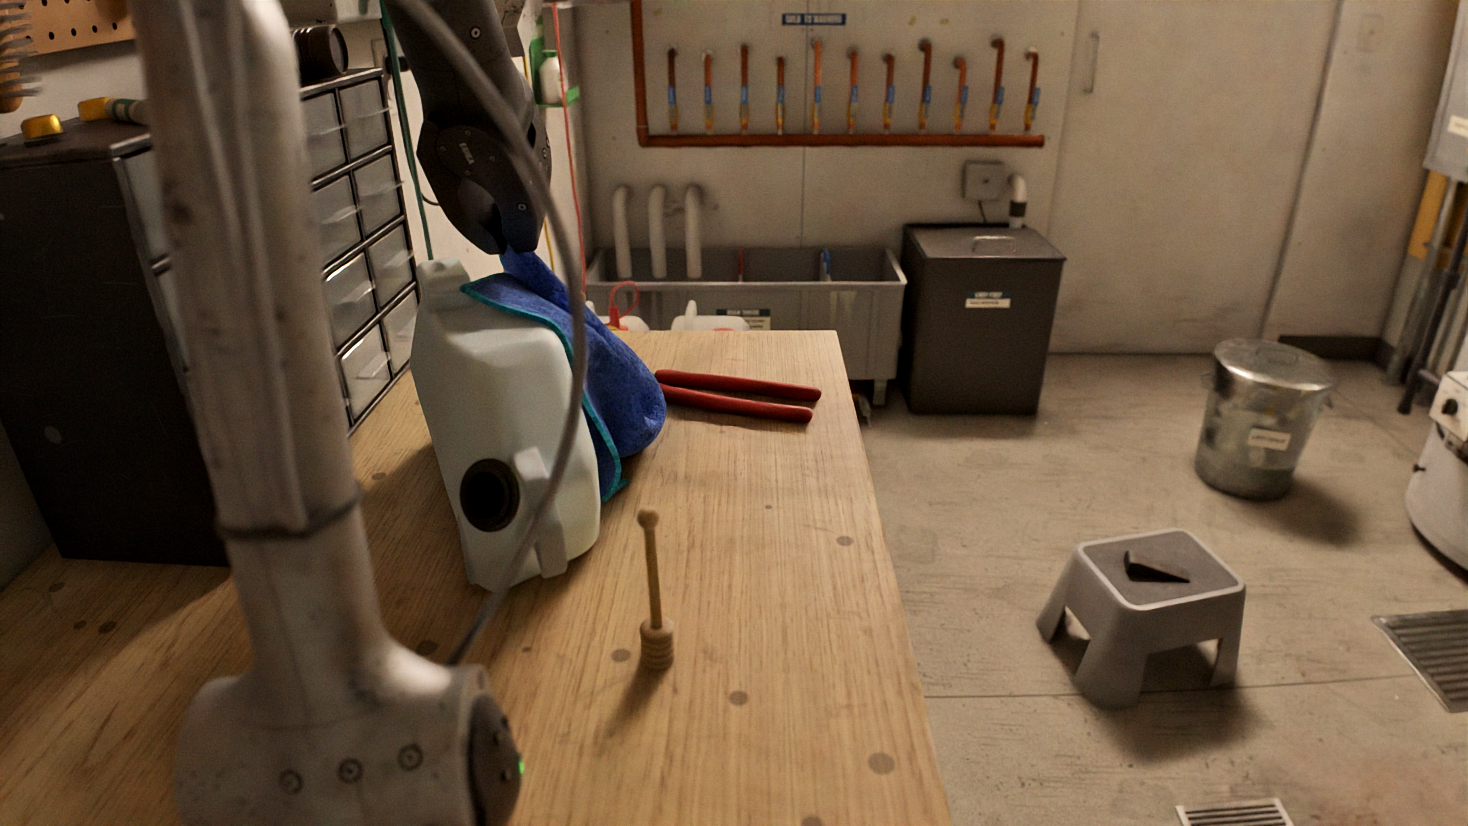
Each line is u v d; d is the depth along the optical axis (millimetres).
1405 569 1870
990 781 1410
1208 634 1529
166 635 498
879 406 2672
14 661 468
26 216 442
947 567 1941
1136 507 2146
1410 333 2681
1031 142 2567
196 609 521
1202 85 2567
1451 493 1825
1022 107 2595
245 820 267
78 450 518
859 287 2475
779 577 553
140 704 445
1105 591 1540
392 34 945
